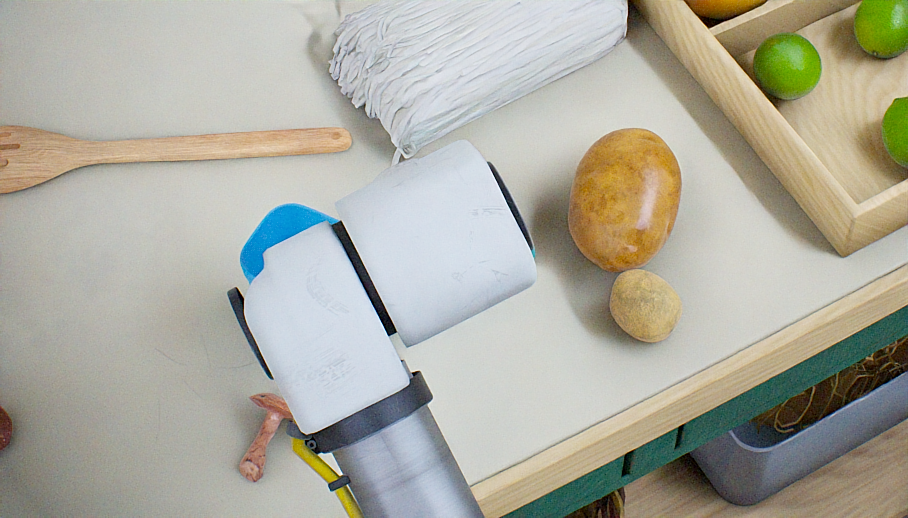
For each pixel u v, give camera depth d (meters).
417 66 1.309
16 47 1.383
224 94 1.357
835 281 1.262
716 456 1.831
